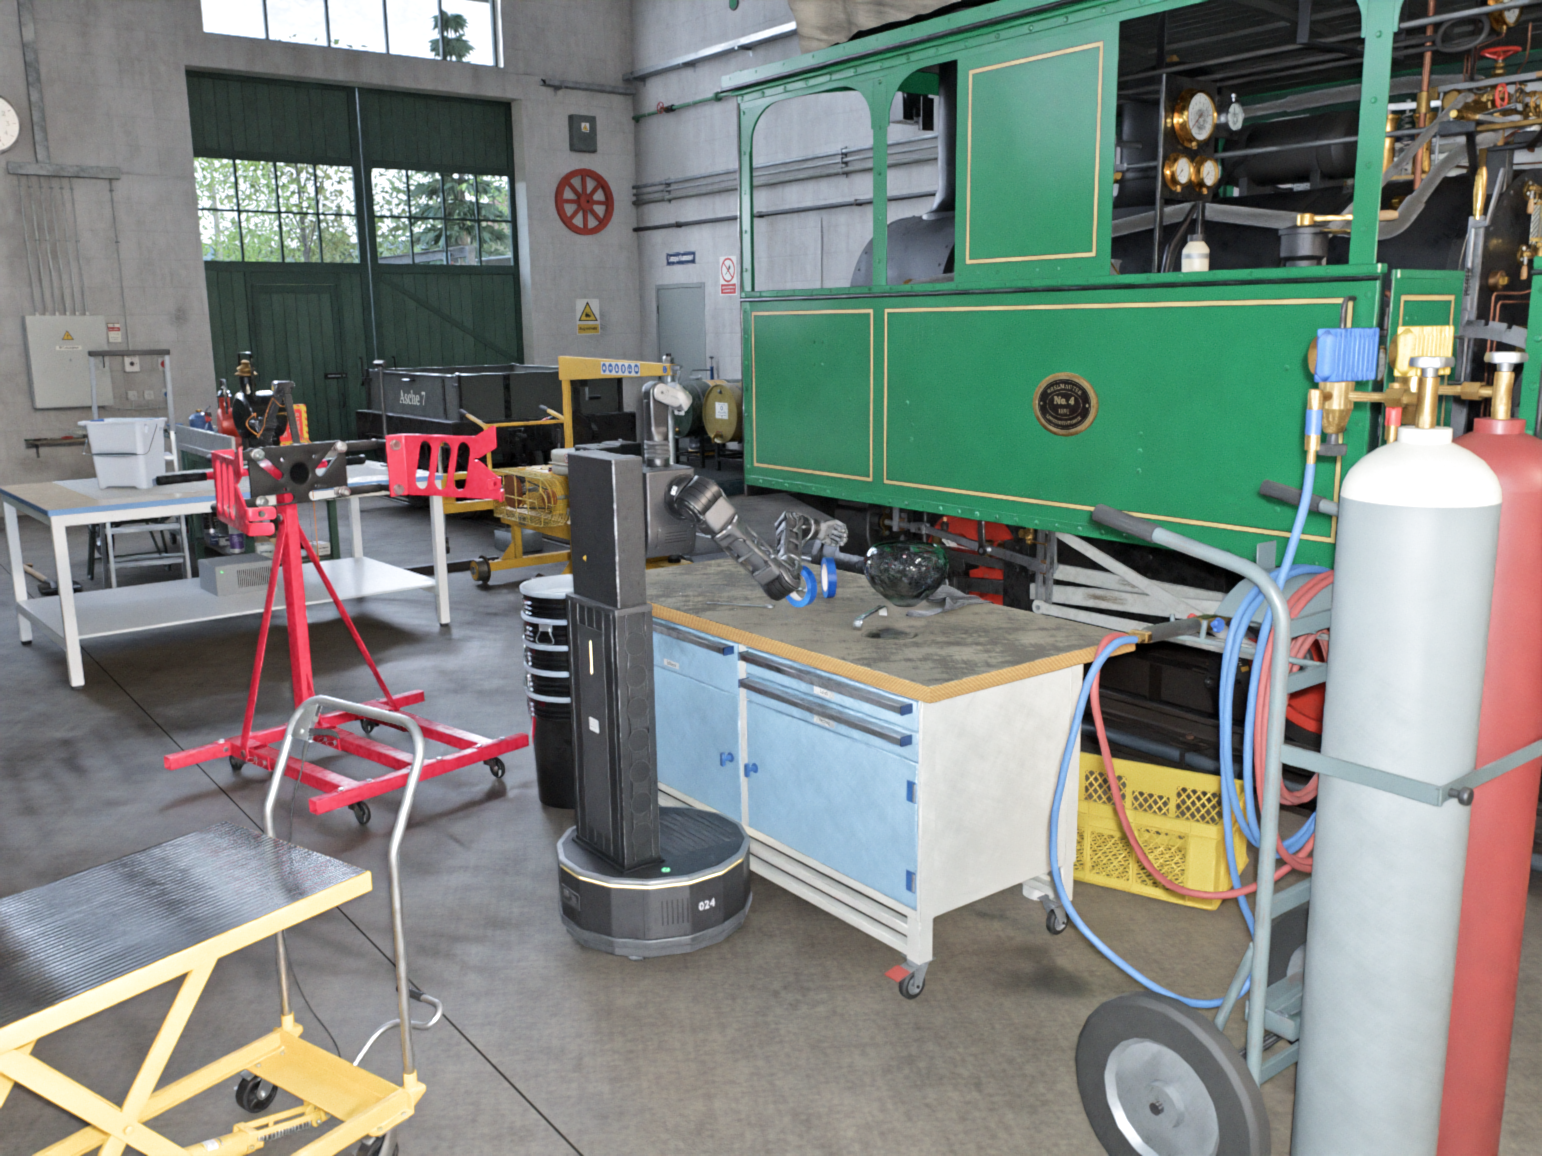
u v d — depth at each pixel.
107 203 11.542
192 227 11.996
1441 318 3.937
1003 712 3.098
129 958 2.032
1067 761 2.277
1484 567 1.946
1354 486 2.005
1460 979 2.238
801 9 6.481
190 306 12.087
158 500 5.973
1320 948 2.149
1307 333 3.959
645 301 14.925
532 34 13.737
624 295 14.890
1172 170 4.330
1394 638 1.973
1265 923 2.173
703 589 3.887
